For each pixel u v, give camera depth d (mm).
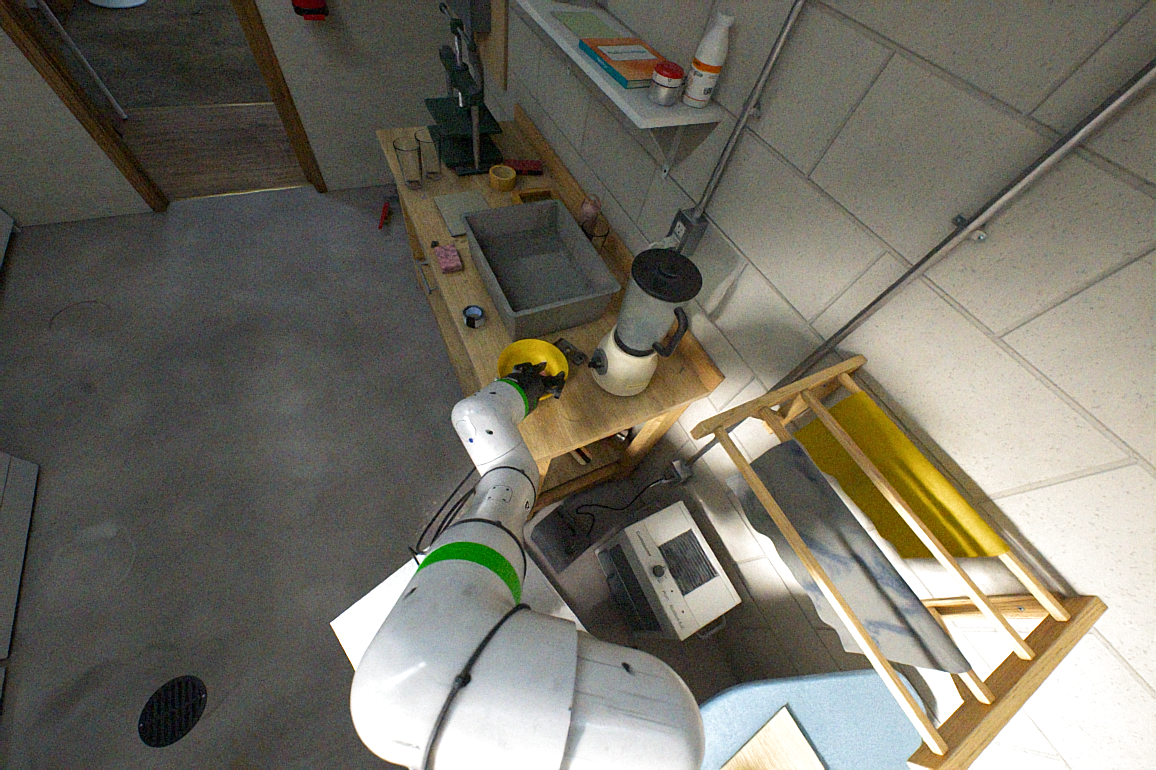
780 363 926
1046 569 604
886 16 581
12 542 1358
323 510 1614
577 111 1369
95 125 1937
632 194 1233
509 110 1874
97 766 1163
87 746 1181
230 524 1540
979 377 608
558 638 339
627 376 1014
